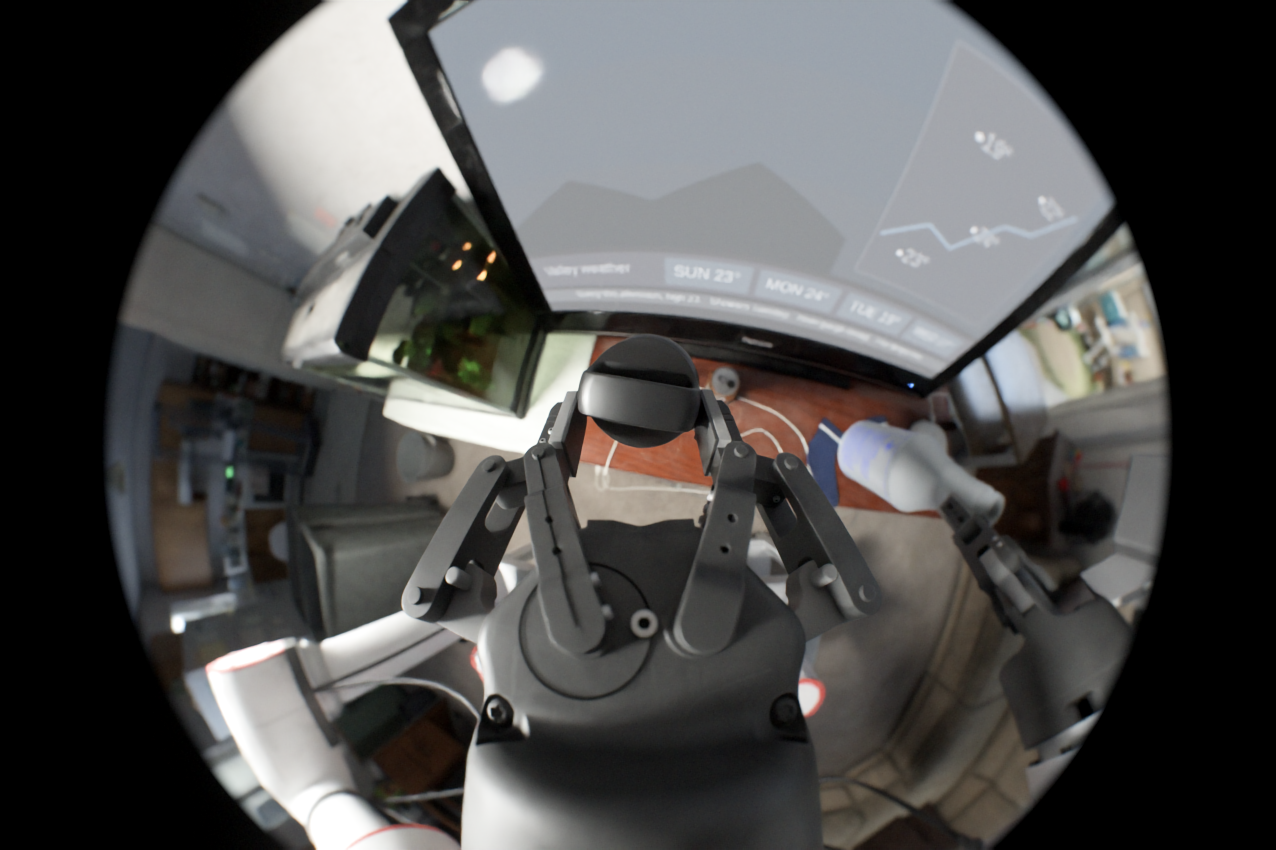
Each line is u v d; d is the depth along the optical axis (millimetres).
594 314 493
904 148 89
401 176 265
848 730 708
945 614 708
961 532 82
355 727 601
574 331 556
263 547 1157
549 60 95
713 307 417
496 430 594
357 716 691
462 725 1082
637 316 477
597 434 551
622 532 65
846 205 183
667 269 366
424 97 97
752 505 63
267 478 1277
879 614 826
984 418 677
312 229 288
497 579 443
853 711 735
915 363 342
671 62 97
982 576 51
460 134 160
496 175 230
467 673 1132
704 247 313
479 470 79
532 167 223
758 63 80
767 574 856
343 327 165
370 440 1521
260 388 1202
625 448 537
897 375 387
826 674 828
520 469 86
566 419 99
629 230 311
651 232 308
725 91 116
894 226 172
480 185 238
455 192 234
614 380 88
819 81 74
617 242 334
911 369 360
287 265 372
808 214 216
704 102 133
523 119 159
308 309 224
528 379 574
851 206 181
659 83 120
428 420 646
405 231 194
